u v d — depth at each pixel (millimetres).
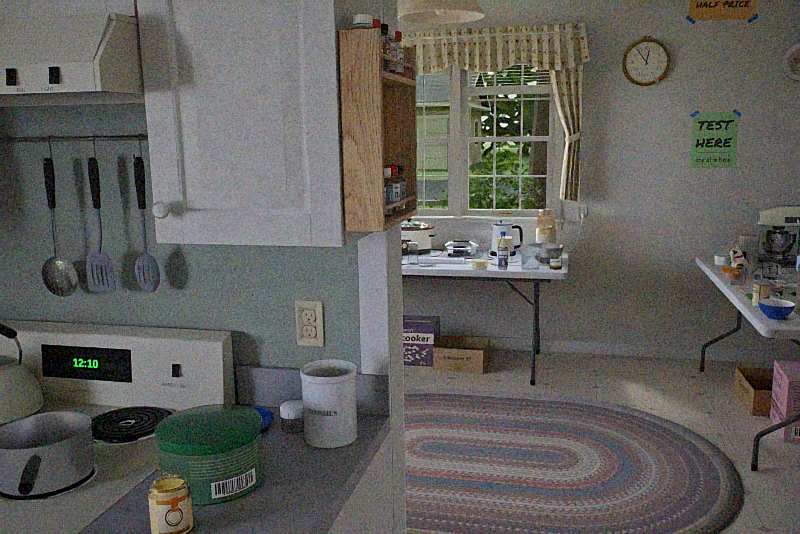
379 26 1328
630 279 4941
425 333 4836
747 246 4727
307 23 1259
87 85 1248
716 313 4851
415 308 5341
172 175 1375
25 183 1831
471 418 3964
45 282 1798
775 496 3086
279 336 1745
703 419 3915
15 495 1399
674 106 4671
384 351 1674
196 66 1324
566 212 4956
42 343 1821
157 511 1171
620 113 4755
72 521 1251
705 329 4887
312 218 1325
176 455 1283
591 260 4978
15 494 1325
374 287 1650
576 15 4705
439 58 4817
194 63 1323
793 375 3626
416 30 4961
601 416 3962
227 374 1733
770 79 4513
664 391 4342
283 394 1749
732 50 4532
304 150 1313
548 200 5016
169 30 1323
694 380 4523
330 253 1674
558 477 3273
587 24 4700
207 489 1290
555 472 3322
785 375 3629
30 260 1872
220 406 1450
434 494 3138
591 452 3522
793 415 3584
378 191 1294
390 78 1325
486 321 5234
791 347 4781
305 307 1709
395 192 1485
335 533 1324
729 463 3384
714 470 3316
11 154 1825
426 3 3090
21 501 1320
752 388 3955
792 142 4550
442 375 4693
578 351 5106
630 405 4130
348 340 1705
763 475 3274
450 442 3661
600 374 4663
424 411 4074
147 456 1501
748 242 4353
